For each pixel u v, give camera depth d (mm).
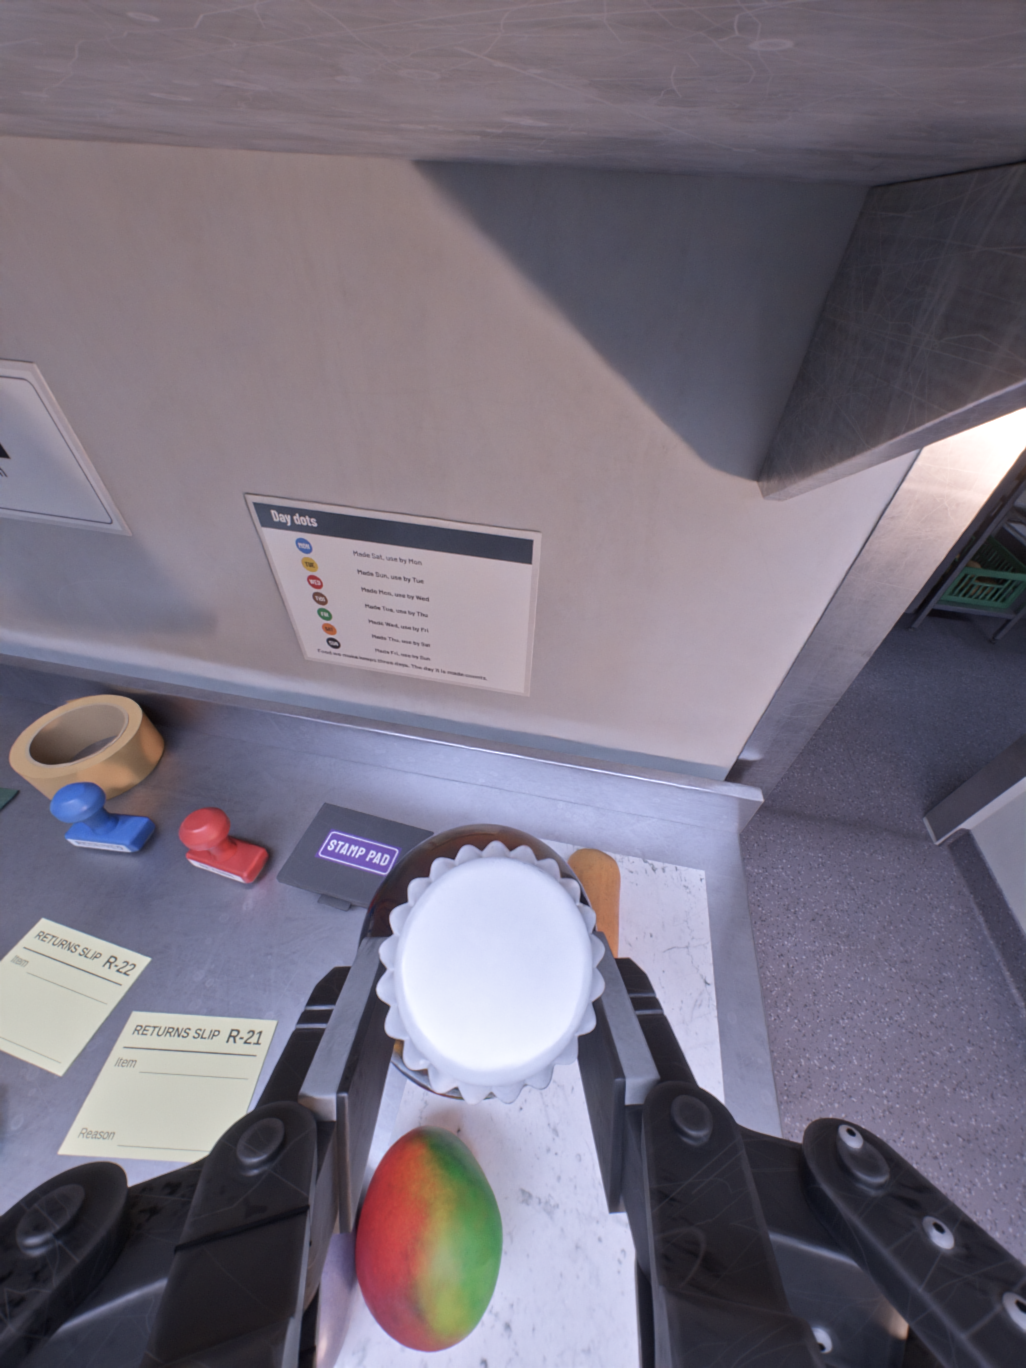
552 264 231
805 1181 57
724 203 207
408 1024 59
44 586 459
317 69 77
